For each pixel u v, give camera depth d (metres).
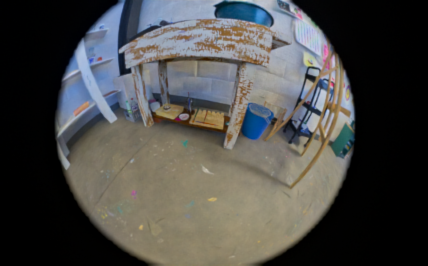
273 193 0.380
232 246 0.159
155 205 0.324
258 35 0.235
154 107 0.878
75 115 0.300
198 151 0.665
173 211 0.319
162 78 0.865
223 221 0.289
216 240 0.199
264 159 0.609
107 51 0.557
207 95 1.131
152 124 0.874
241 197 0.396
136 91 0.621
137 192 0.353
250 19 0.224
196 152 0.656
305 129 0.641
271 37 0.217
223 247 0.160
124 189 0.336
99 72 0.607
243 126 0.816
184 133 0.811
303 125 0.607
